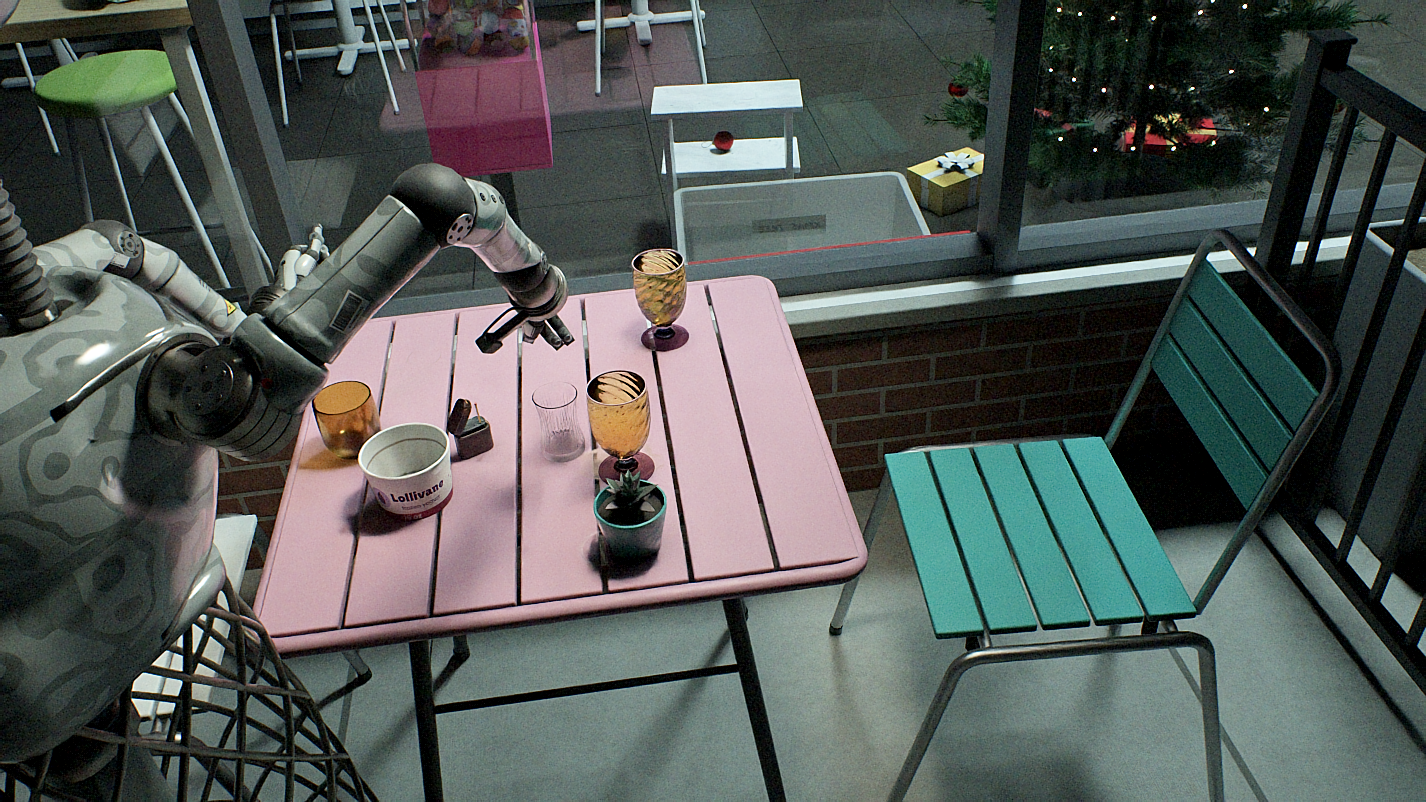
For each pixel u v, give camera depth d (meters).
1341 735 1.946
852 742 1.993
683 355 1.697
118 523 0.920
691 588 1.316
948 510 1.798
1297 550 2.300
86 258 1.221
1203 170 2.658
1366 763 1.900
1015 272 2.359
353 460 1.540
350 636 1.289
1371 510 2.267
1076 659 2.110
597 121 4.285
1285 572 2.254
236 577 1.765
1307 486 2.449
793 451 1.501
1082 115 2.898
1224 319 1.622
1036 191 3.620
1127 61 2.842
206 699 1.575
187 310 1.370
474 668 2.178
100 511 0.901
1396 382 2.148
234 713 1.413
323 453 1.556
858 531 1.379
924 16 5.016
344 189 3.934
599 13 4.380
